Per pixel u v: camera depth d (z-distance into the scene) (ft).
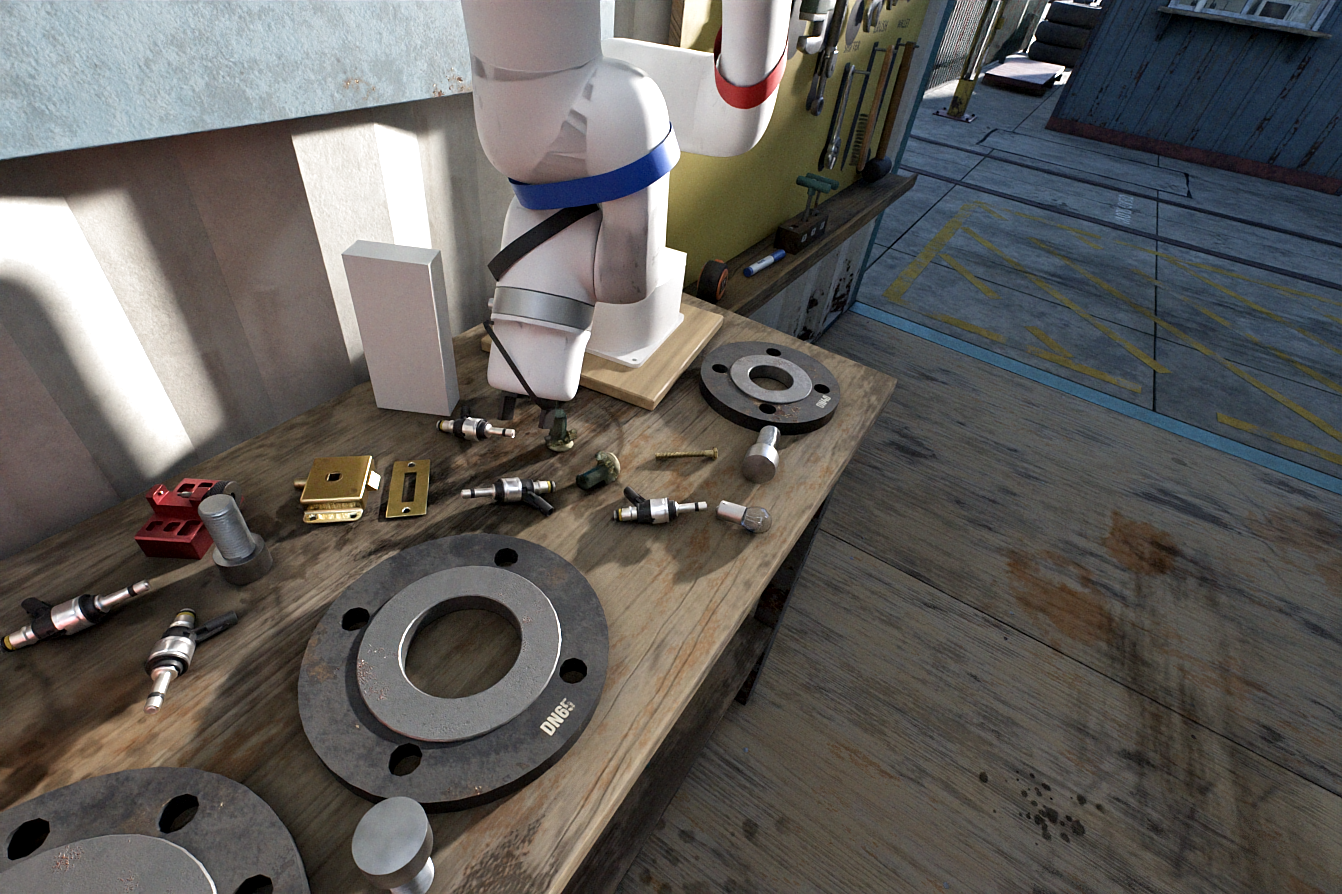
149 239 1.479
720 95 1.602
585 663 1.292
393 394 1.869
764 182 3.919
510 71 1.156
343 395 1.936
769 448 1.820
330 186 1.678
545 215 1.474
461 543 1.490
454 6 1.678
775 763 3.554
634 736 1.240
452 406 1.925
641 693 1.310
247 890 0.973
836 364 2.408
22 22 1.048
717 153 1.798
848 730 3.751
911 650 4.231
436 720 1.162
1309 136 16.179
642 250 1.435
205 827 1.002
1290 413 7.311
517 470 1.770
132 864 0.951
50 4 1.067
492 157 1.332
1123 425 6.692
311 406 1.998
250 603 1.362
